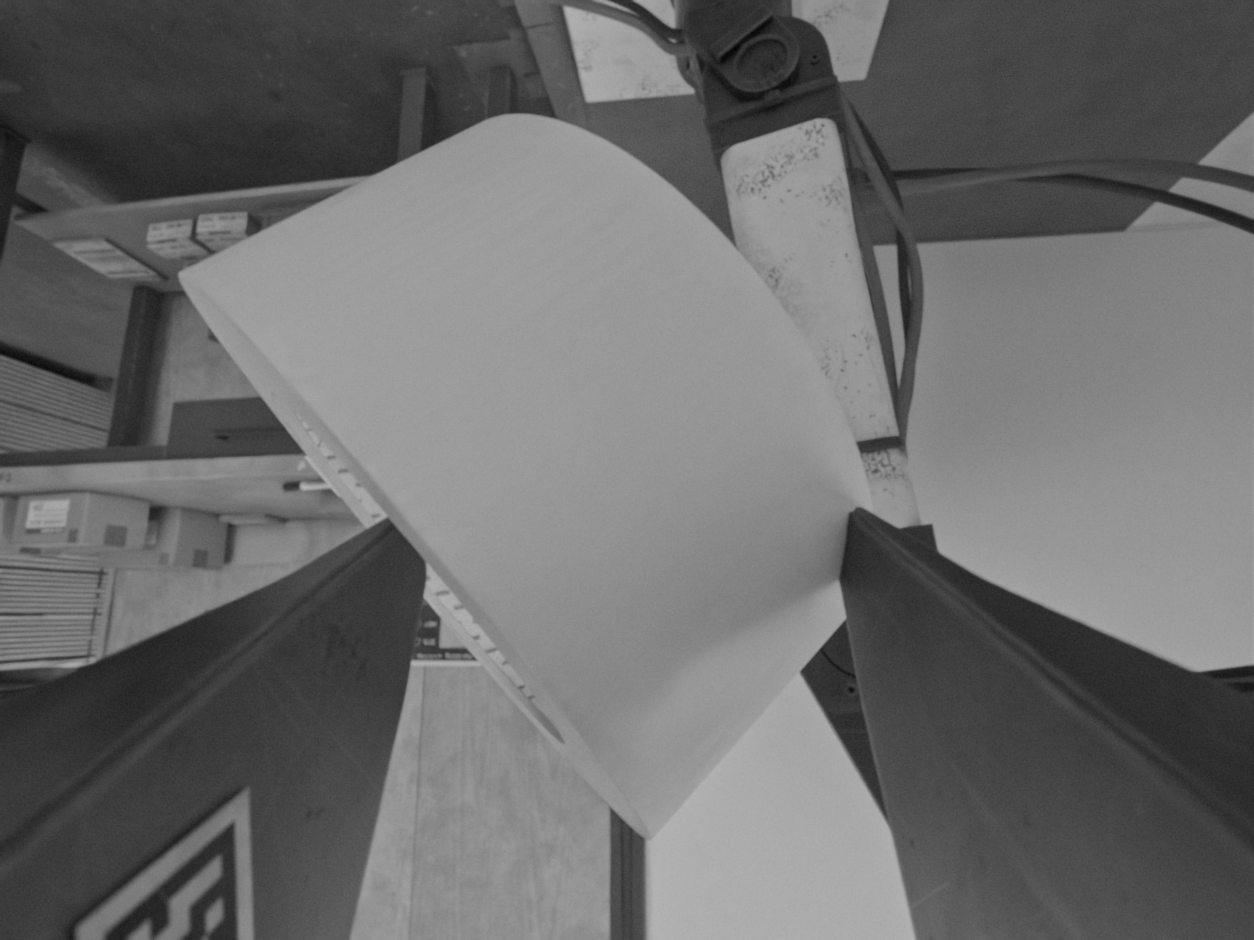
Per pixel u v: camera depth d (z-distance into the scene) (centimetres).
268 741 6.0
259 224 163.2
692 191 61.3
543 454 7.3
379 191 9.2
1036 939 5.5
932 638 7.2
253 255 8.5
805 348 8.9
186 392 202.6
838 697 24.3
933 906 7.3
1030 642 5.9
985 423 65.6
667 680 8.1
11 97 148.4
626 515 7.6
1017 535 63.1
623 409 7.8
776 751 61.3
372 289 7.7
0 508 140.7
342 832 7.4
